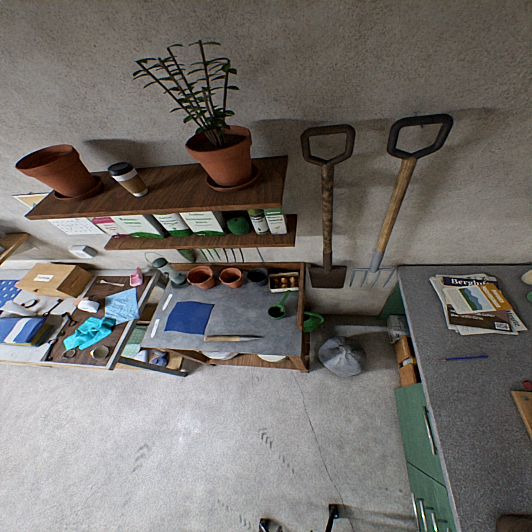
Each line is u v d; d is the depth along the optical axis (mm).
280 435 1633
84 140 820
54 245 1466
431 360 1005
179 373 1875
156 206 727
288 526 1368
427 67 573
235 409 1768
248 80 627
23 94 705
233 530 1390
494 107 634
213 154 593
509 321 1038
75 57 614
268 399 1777
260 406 1757
